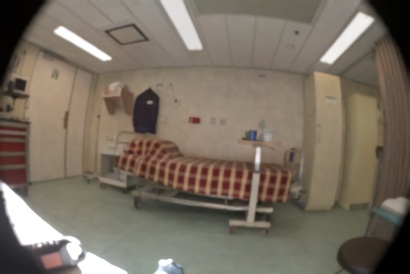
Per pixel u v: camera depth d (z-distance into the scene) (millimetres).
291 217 2094
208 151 3002
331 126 2226
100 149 2670
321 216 2028
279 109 2847
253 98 2916
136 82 3243
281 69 2793
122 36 2008
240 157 2923
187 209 2307
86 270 210
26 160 1444
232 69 2979
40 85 1974
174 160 2109
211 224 1888
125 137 3240
